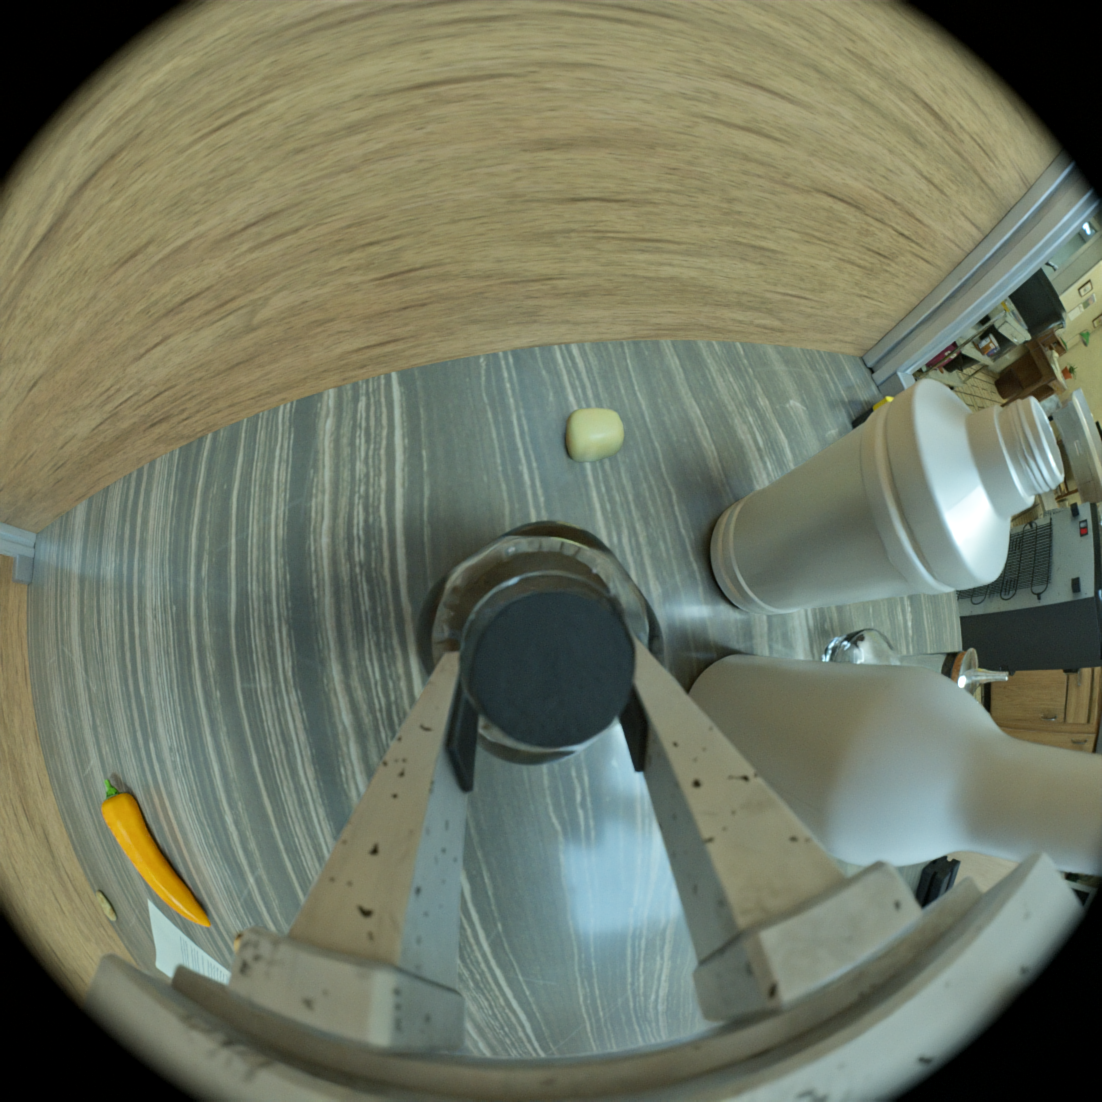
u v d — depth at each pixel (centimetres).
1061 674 49.5
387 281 17.8
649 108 8.8
